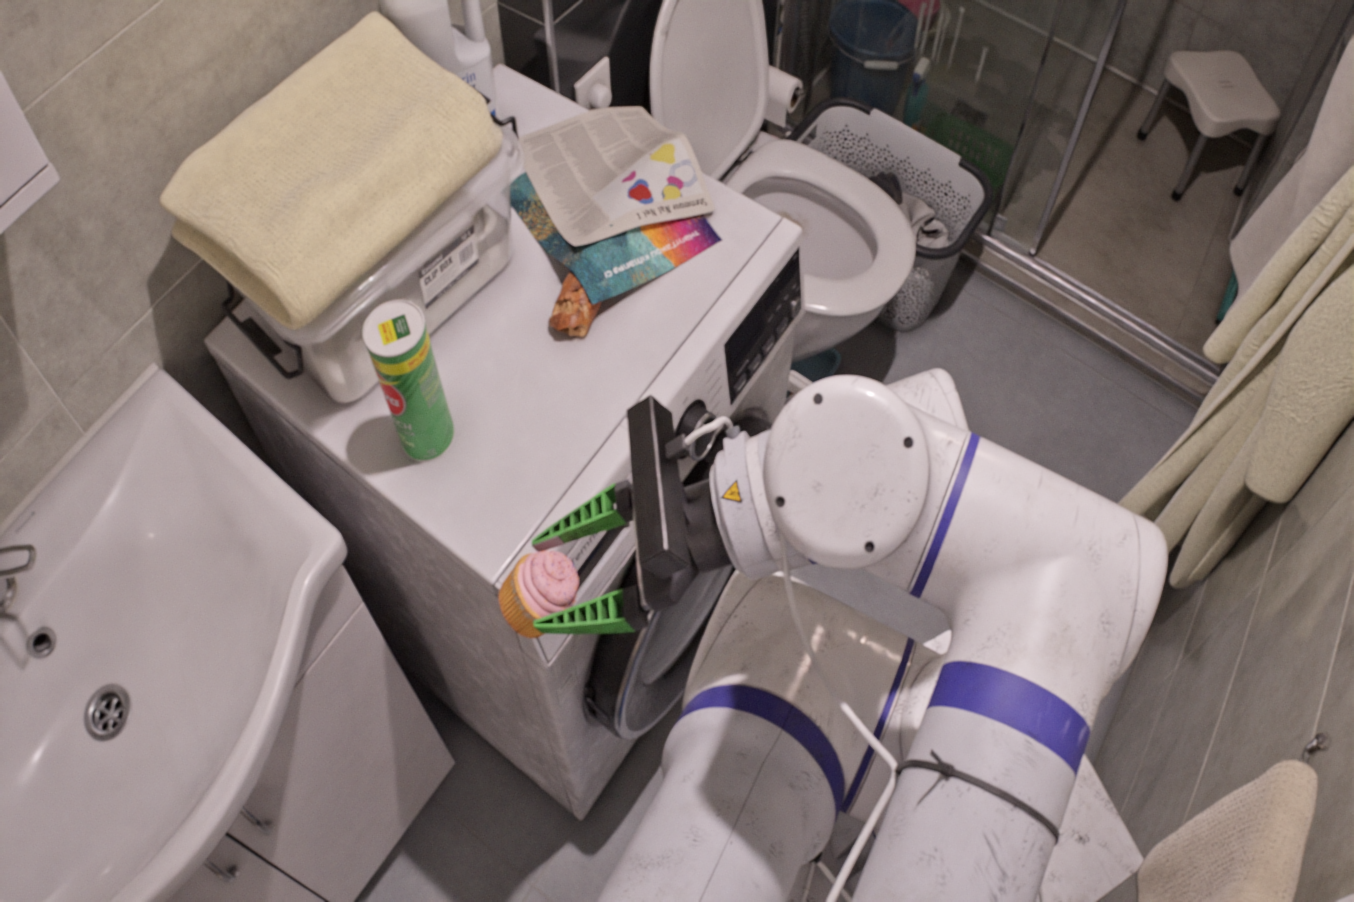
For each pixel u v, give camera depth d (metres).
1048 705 0.512
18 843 0.966
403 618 1.536
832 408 0.545
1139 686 1.777
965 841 0.489
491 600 1.084
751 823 0.704
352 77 1.090
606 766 1.700
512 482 1.096
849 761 0.800
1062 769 0.509
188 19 0.989
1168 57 2.678
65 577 1.041
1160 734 1.463
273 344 1.077
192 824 0.907
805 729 0.764
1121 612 0.532
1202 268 2.421
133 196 1.034
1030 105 2.078
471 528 1.066
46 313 0.995
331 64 1.088
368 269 1.004
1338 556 1.050
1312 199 1.468
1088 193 2.541
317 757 1.263
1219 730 1.189
